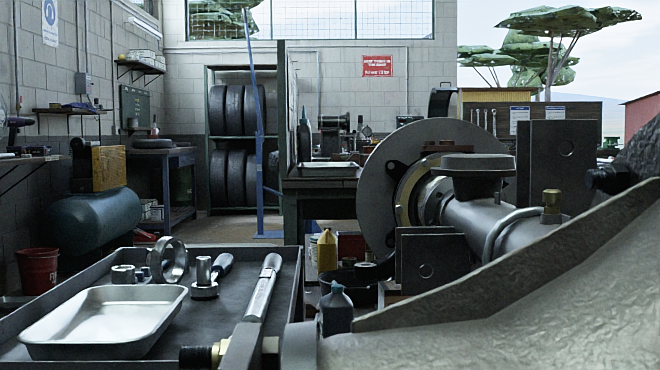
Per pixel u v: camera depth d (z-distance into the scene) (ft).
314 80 28.271
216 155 26.353
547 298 0.713
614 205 0.795
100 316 2.576
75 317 2.529
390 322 0.759
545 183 2.141
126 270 3.013
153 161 22.480
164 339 2.445
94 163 15.714
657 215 0.743
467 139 3.627
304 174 7.810
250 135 26.319
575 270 0.754
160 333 2.319
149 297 2.774
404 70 28.304
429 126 3.617
